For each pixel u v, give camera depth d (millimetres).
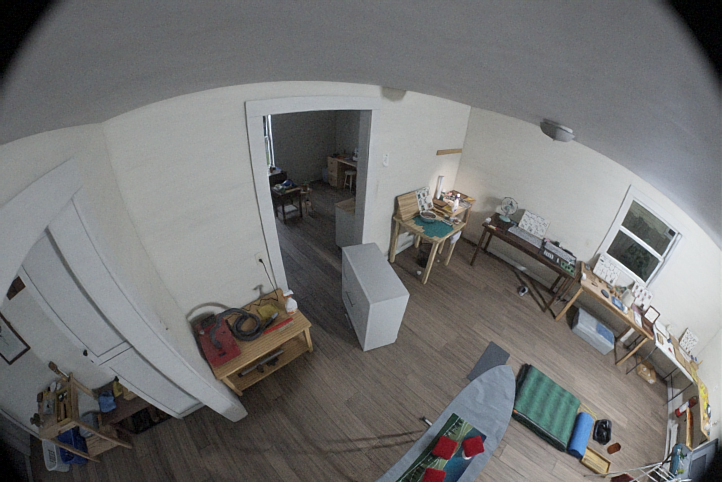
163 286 1277
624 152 590
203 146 1115
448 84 855
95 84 147
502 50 219
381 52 413
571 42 102
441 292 2945
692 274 925
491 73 402
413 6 151
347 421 1692
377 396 1886
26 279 290
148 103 696
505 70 331
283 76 918
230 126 1166
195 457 1202
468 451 822
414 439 1572
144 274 949
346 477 1310
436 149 2842
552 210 2641
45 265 385
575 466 1046
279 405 1743
